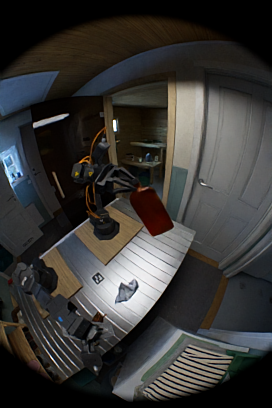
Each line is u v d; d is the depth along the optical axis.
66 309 0.135
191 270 1.220
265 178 0.460
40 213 1.716
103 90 0.746
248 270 0.880
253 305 0.535
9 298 0.330
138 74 0.484
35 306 0.299
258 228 0.618
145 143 2.779
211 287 0.983
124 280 0.560
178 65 0.297
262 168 0.449
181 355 0.112
